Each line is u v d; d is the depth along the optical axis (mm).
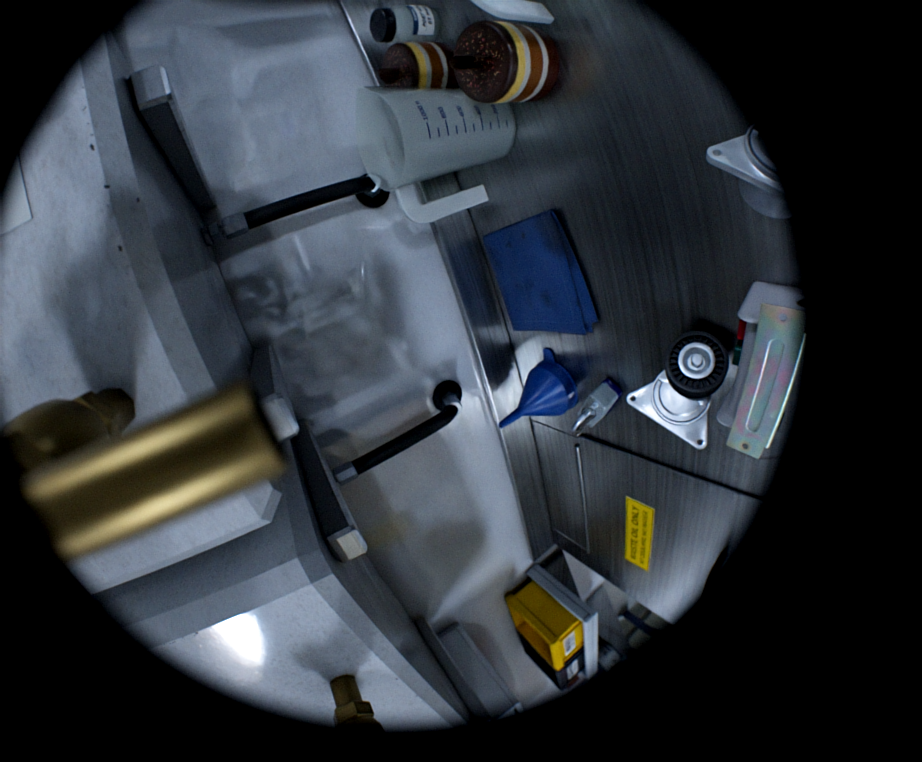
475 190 382
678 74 175
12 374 94
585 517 502
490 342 532
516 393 561
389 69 368
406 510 510
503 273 485
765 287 175
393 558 506
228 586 144
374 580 351
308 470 298
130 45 309
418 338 500
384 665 171
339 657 158
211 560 169
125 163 114
